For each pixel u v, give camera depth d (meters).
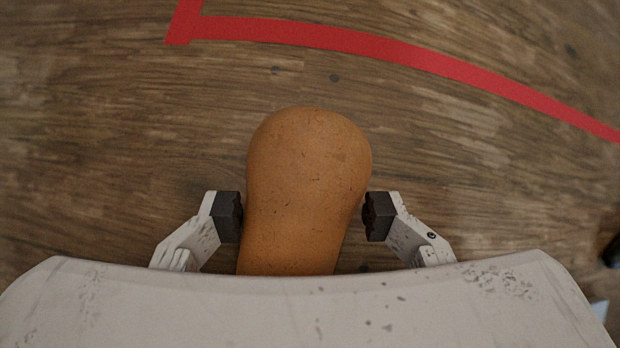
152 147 0.134
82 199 0.126
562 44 0.189
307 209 0.091
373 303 0.058
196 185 0.138
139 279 0.057
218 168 0.140
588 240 0.184
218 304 0.055
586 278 0.184
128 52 0.133
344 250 0.148
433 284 0.062
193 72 0.139
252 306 0.056
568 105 0.184
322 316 0.055
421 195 0.155
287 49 0.147
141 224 0.132
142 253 0.131
